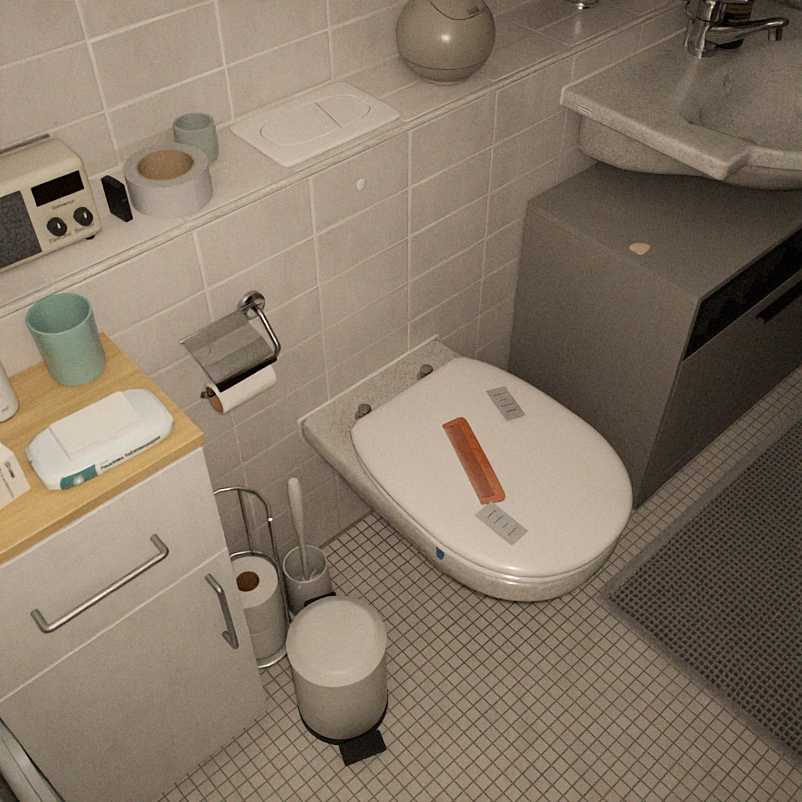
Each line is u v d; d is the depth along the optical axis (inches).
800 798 61.63
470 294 70.38
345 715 60.74
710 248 64.24
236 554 65.66
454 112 57.08
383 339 65.54
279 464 65.12
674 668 68.40
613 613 71.39
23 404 43.29
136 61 48.43
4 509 38.87
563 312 71.59
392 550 75.85
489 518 54.95
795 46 69.56
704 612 71.66
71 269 44.69
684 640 69.83
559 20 65.56
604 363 70.88
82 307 43.72
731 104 69.30
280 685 67.35
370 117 54.82
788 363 87.07
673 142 58.79
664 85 64.09
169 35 48.93
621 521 55.44
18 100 45.19
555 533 54.42
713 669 68.01
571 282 69.11
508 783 62.29
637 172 71.29
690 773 62.84
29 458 40.00
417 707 66.14
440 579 73.86
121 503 40.88
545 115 64.11
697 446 80.73
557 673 68.05
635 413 71.03
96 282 45.25
